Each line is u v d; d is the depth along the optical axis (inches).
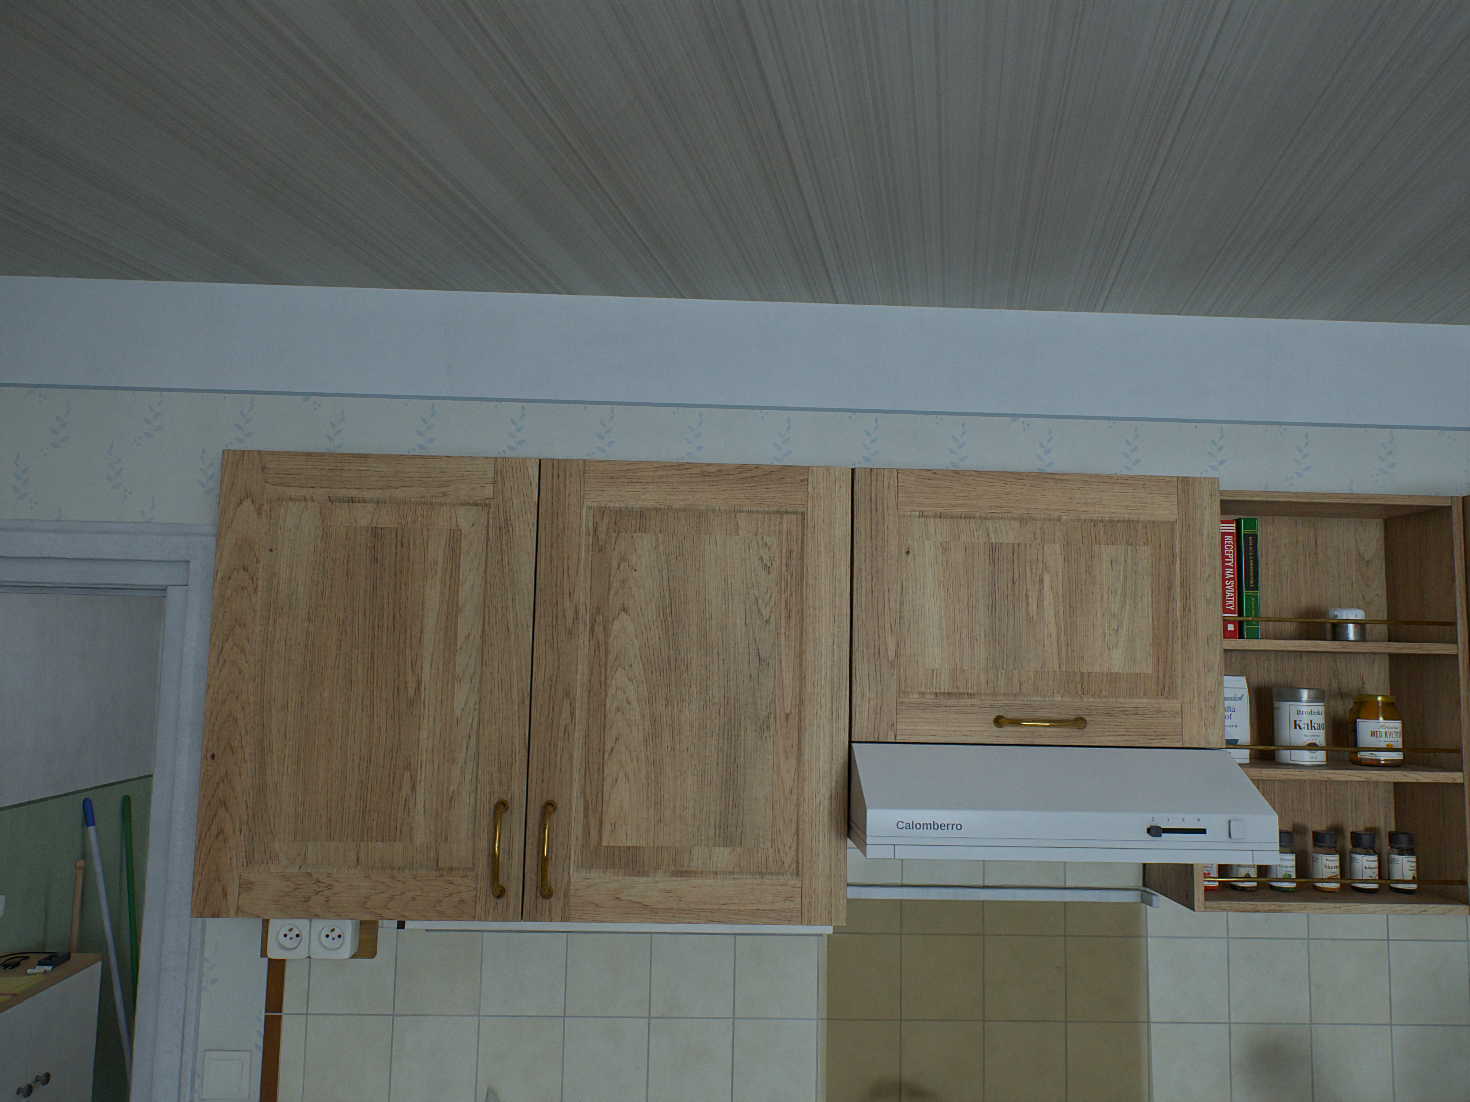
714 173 61.50
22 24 48.12
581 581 67.51
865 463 82.60
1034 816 61.28
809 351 83.28
